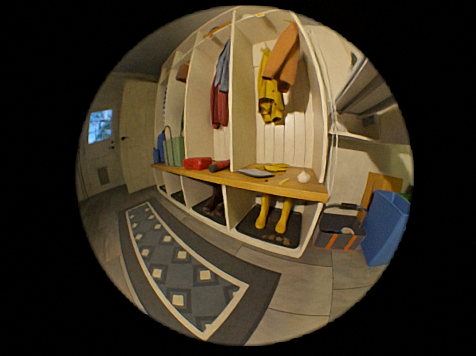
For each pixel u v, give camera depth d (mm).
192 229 728
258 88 620
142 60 725
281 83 440
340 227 581
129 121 978
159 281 262
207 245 587
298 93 587
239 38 391
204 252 529
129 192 1160
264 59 510
